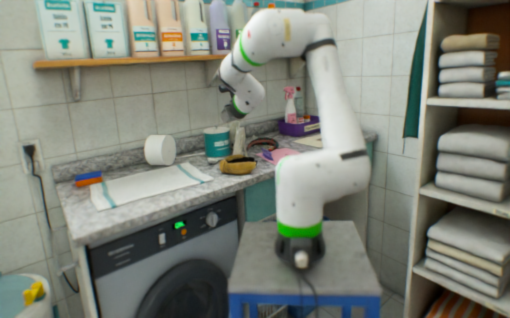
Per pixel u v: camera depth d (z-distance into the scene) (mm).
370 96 1860
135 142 1552
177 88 1651
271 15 877
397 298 1905
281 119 2148
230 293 770
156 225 1098
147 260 1098
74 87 1276
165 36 1434
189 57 1447
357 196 2028
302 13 919
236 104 1397
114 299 1042
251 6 1870
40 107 1279
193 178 1277
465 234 1271
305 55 984
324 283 754
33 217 1321
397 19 1649
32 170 1261
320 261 839
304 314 1800
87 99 1385
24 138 1260
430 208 1437
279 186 826
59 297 1433
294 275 790
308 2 2112
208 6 1693
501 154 1089
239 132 1438
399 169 1790
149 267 1107
